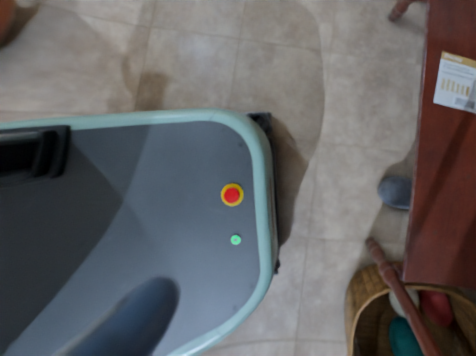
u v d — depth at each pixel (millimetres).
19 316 510
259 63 841
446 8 696
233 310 529
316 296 794
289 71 849
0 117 765
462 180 658
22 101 770
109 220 522
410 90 885
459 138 667
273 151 713
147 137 542
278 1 866
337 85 861
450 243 640
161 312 80
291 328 779
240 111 822
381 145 858
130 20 811
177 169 543
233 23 844
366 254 822
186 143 549
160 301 81
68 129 528
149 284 84
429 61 677
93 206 522
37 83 775
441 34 687
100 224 521
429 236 637
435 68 677
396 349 741
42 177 516
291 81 847
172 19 825
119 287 517
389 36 894
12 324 510
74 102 776
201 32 831
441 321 747
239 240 541
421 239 634
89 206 522
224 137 559
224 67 829
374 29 891
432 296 758
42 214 518
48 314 511
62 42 789
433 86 672
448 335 823
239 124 567
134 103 790
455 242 642
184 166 545
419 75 893
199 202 541
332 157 838
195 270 528
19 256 514
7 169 489
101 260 518
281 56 850
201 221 538
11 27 786
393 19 881
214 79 823
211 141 555
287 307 783
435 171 653
